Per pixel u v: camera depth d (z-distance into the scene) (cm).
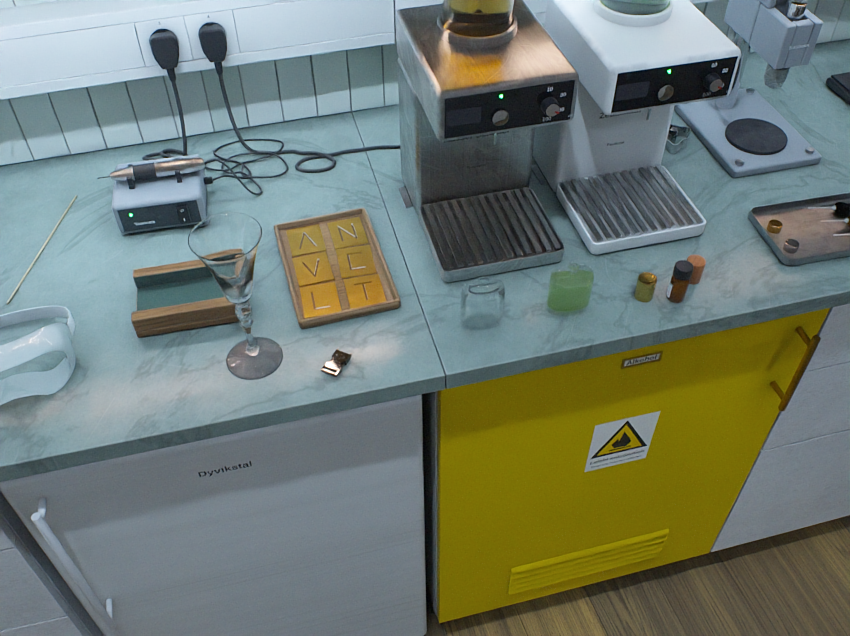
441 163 119.1
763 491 160.2
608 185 129.5
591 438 129.8
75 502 109.4
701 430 136.9
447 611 162.4
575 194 128.2
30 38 116.5
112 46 120.3
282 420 102.5
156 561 124.4
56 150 136.6
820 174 132.1
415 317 111.2
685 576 182.4
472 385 112.2
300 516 125.5
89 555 118.9
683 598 178.9
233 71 134.8
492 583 158.4
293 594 142.6
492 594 162.0
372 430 114.6
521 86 98.9
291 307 112.8
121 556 121.1
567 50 112.7
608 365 117.0
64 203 129.2
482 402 115.6
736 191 129.2
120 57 121.8
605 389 121.1
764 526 172.8
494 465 128.2
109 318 111.8
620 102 104.1
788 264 116.8
